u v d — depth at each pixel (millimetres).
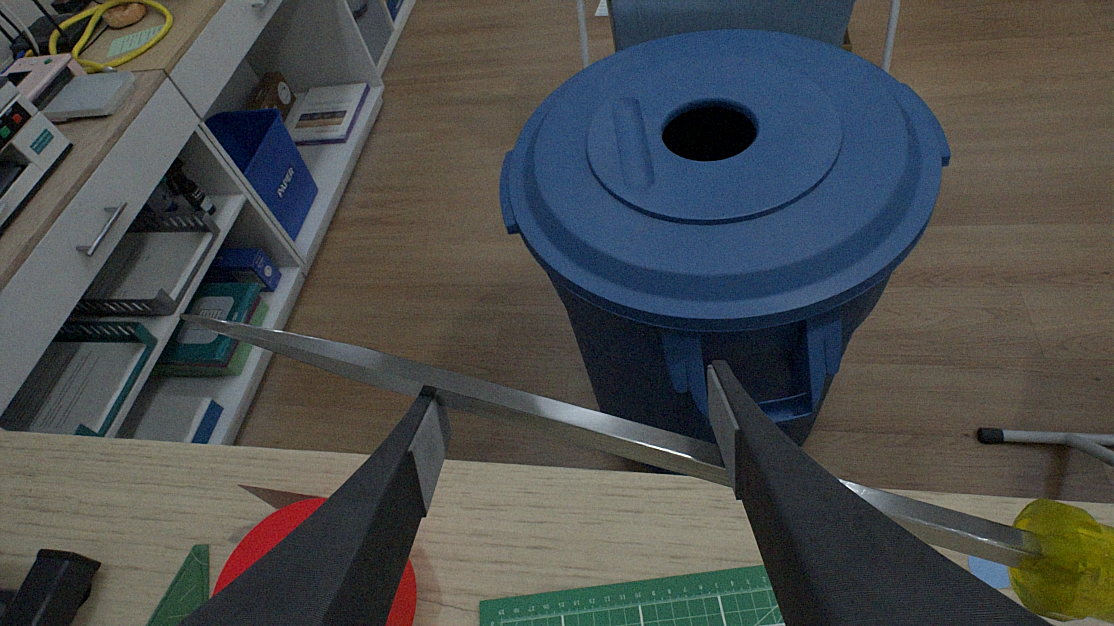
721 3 1264
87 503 534
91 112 1249
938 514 146
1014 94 1832
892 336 1461
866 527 99
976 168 1700
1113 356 1343
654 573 422
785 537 102
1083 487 1208
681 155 1253
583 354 1166
